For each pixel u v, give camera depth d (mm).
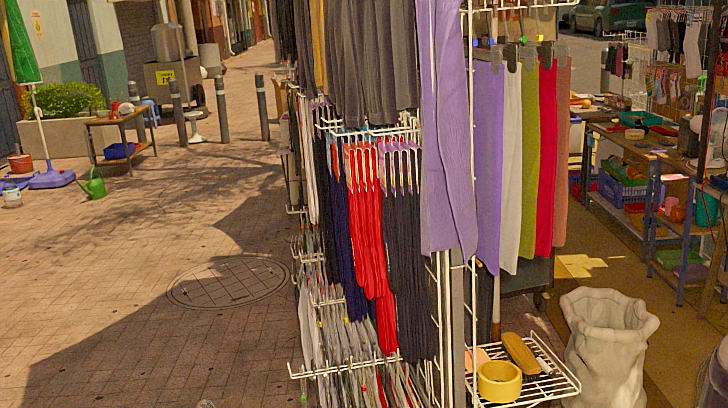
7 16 6435
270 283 4203
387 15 1004
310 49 1383
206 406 1544
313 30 1500
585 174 5175
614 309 2625
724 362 1265
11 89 8404
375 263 1259
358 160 1199
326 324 1736
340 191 1372
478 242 1298
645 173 4002
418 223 1172
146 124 10158
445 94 1047
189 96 10607
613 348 2377
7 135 8252
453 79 1050
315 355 1890
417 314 1249
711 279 3286
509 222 1215
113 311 3960
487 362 1428
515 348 1495
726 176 3124
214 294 4100
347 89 1050
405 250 1207
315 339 1867
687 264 3655
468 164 1125
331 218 1769
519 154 1142
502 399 1358
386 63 1041
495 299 2688
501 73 1095
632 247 4374
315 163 1703
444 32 977
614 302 2617
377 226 1250
